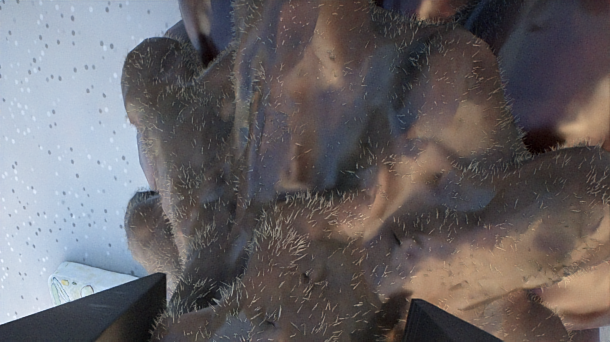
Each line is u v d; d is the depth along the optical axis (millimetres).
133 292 94
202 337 82
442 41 100
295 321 83
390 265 99
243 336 80
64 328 78
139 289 96
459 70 99
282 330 81
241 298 82
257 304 81
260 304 82
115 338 84
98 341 77
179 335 84
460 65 99
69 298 296
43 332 76
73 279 291
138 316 93
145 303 96
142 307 94
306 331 82
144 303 95
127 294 93
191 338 83
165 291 107
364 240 100
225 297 84
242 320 80
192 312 85
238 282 84
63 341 74
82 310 85
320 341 82
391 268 99
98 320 82
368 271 98
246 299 81
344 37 104
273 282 84
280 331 81
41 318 80
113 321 82
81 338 76
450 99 100
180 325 84
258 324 81
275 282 84
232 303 81
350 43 105
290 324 82
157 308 103
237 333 80
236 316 80
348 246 98
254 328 80
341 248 96
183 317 85
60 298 299
